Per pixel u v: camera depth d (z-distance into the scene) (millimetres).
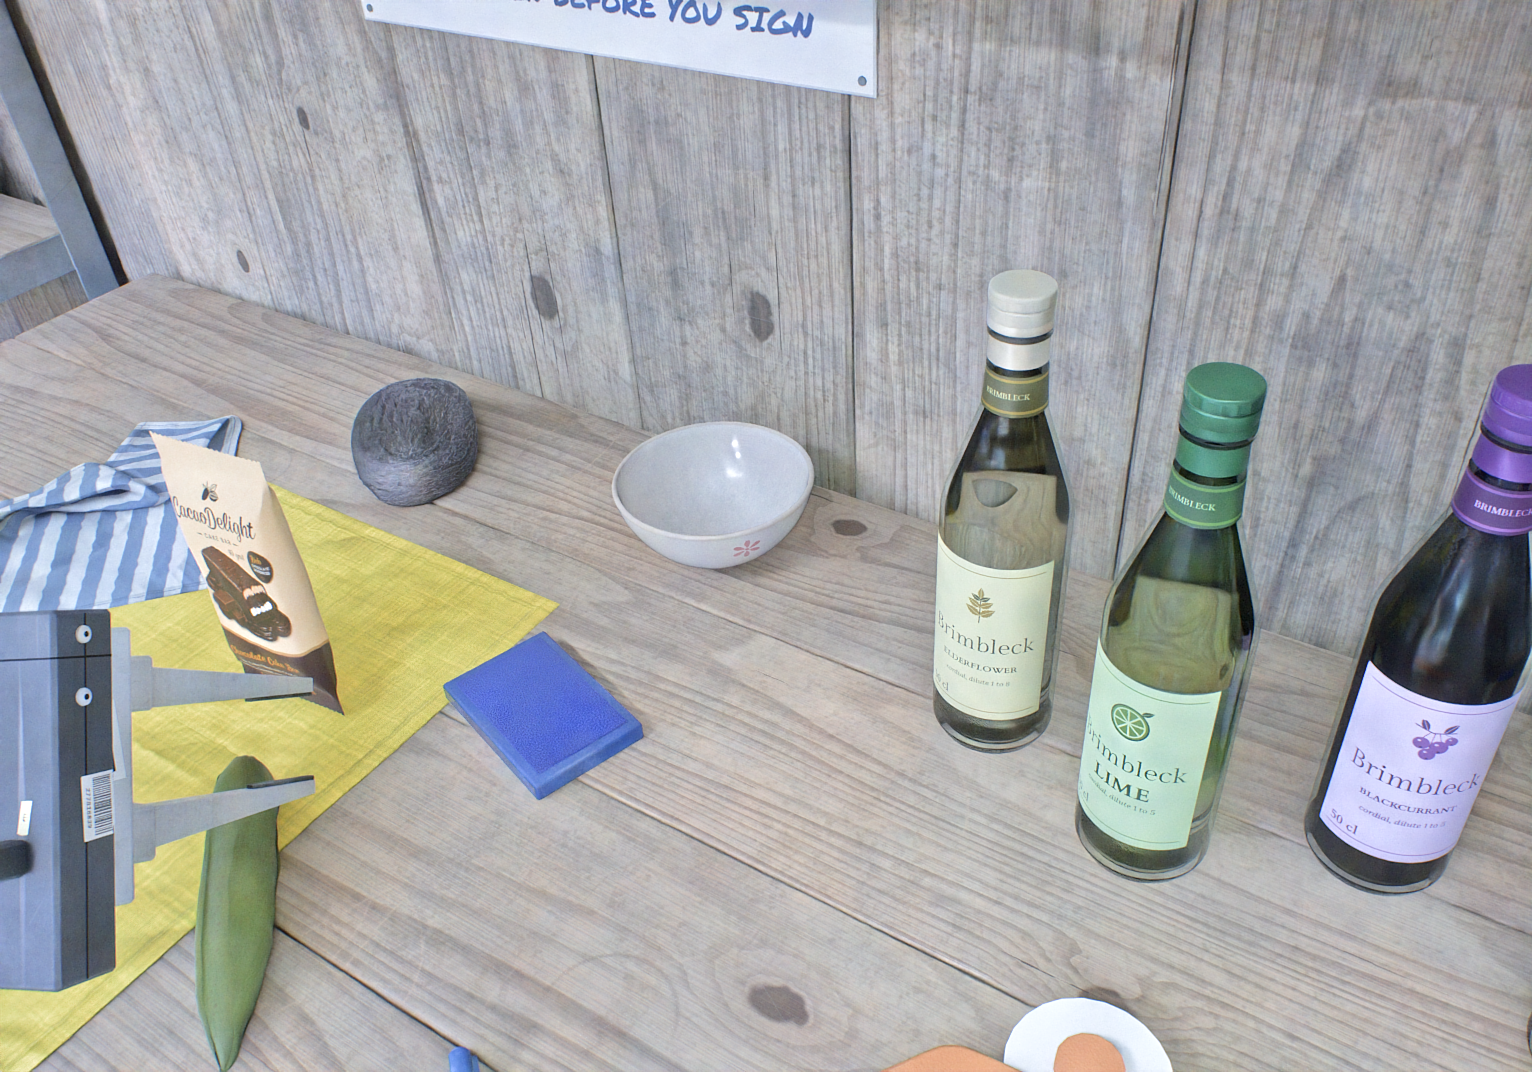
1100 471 779
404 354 1084
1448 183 585
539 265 957
